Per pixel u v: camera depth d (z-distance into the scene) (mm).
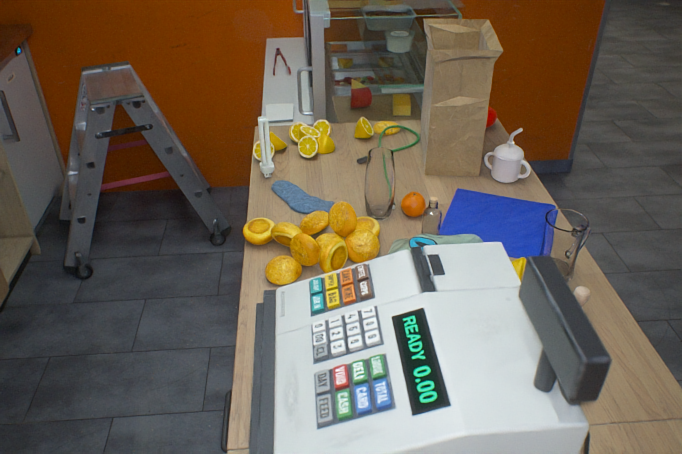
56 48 2802
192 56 2869
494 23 2884
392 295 889
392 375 774
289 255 1279
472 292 872
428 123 1478
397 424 715
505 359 767
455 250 950
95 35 2781
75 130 2691
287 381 823
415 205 1366
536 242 1306
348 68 2550
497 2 2828
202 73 2920
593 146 3629
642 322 2405
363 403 745
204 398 2119
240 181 3276
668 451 887
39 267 2728
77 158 2800
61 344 2337
